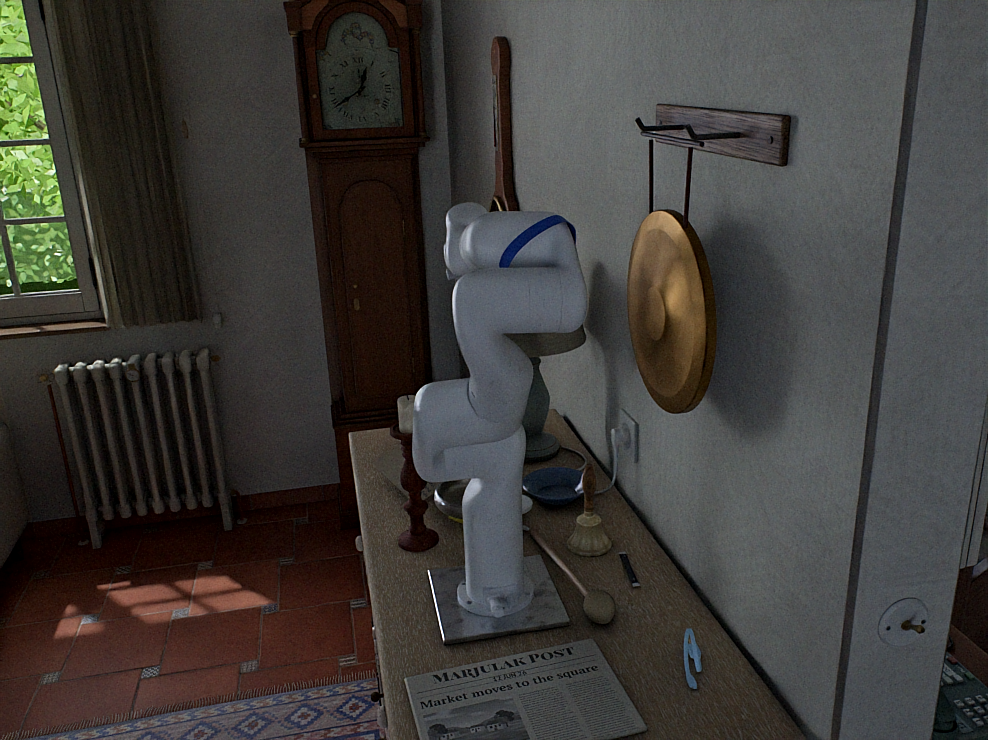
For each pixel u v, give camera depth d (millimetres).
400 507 1733
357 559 3436
